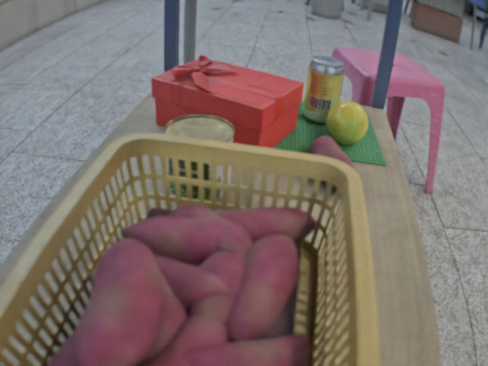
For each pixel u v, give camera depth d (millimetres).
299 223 396
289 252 353
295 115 675
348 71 940
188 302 308
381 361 332
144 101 767
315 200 425
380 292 405
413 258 450
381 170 612
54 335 286
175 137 428
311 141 667
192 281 315
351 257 306
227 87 611
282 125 640
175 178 441
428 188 1011
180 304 307
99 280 271
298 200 429
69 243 436
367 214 517
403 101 1134
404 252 459
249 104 564
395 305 390
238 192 437
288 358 272
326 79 667
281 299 323
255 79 647
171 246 358
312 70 675
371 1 3002
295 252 366
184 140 424
